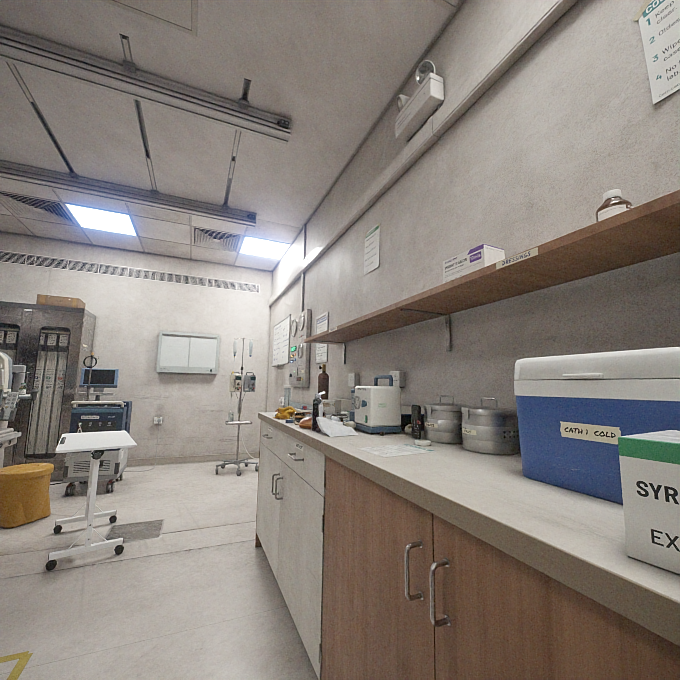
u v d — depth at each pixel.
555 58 1.122
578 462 0.652
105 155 2.686
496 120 1.342
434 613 0.597
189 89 2.049
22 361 3.640
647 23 0.882
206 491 3.441
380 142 2.255
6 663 1.292
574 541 0.441
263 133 2.277
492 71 1.317
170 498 3.210
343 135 2.435
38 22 1.685
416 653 0.685
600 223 0.698
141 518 2.723
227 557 2.137
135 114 2.269
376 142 2.310
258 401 5.083
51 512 2.803
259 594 1.765
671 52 0.830
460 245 1.485
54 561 1.957
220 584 1.846
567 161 1.063
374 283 2.200
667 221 0.647
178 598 1.717
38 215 3.686
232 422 4.127
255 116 2.216
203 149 2.604
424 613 0.672
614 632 0.377
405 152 1.865
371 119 2.284
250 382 4.299
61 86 2.056
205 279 4.974
